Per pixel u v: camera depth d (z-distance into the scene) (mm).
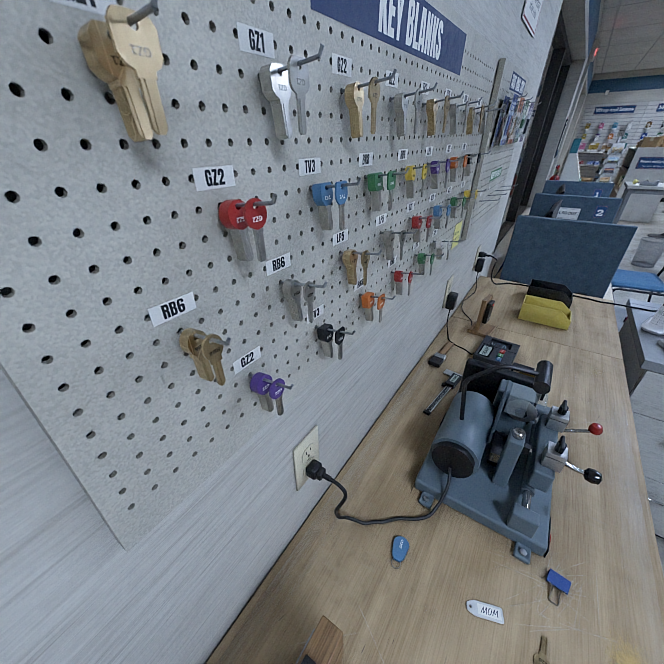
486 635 539
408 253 710
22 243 183
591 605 575
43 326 201
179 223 254
